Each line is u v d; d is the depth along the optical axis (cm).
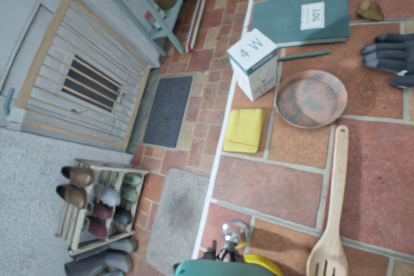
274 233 27.7
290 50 33.1
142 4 113.9
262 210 29.4
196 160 106.9
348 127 26.0
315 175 26.9
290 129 30.1
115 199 91.4
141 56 131.4
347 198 24.2
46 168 79.5
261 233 28.6
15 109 66.3
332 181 24.9
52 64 84.1
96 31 100.6
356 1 28.9
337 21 28.4
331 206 24.0
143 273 106.9
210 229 32.8
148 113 136.2
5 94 68.7
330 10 29.3
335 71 28.5
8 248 67.5
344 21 27.8
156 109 132.2
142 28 114.2
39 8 72.6
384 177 22.6
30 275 76.6
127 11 100.4
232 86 37.5
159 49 134.3
